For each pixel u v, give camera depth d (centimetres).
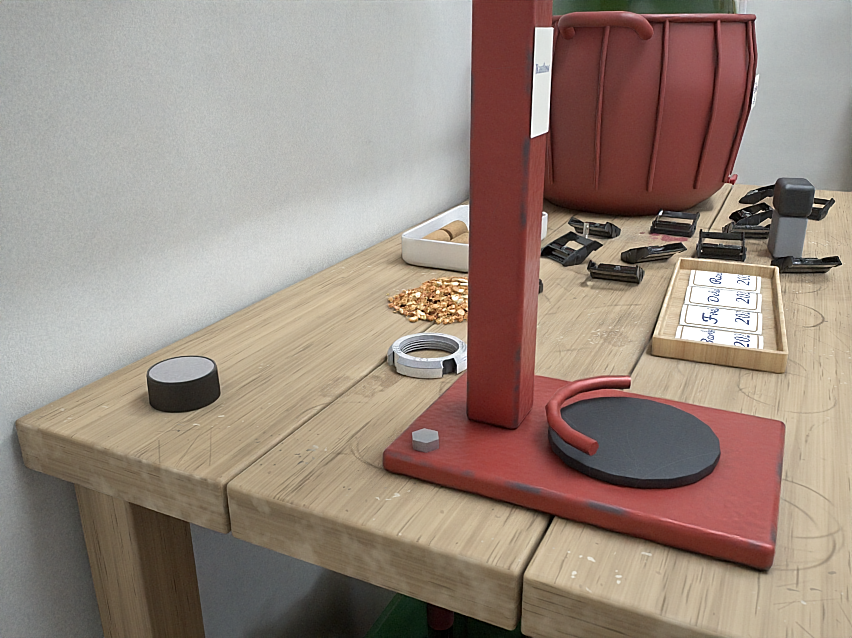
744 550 33.3
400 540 36.0
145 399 49.5
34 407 48.9
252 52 62.7
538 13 35.2
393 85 84.8
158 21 53.3
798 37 167.2
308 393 50.2
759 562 33.1
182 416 47.3
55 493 51.4
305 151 71.5
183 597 54.2
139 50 52.2
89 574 55.2
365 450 43.3
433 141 96.2
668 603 31.6
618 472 37.3
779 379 51.7
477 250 39.7
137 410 48.1
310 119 71.5
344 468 41.5
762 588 32.4
